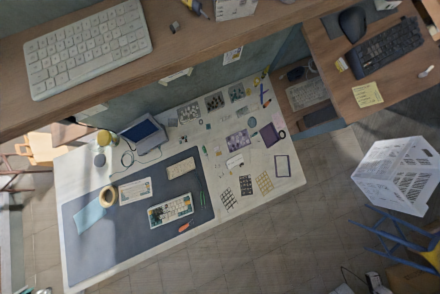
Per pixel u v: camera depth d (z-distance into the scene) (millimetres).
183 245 1214
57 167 581
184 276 1177
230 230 1227
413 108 1376
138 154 549
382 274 1160
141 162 580
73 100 190
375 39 366
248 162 574
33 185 1310
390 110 1376
